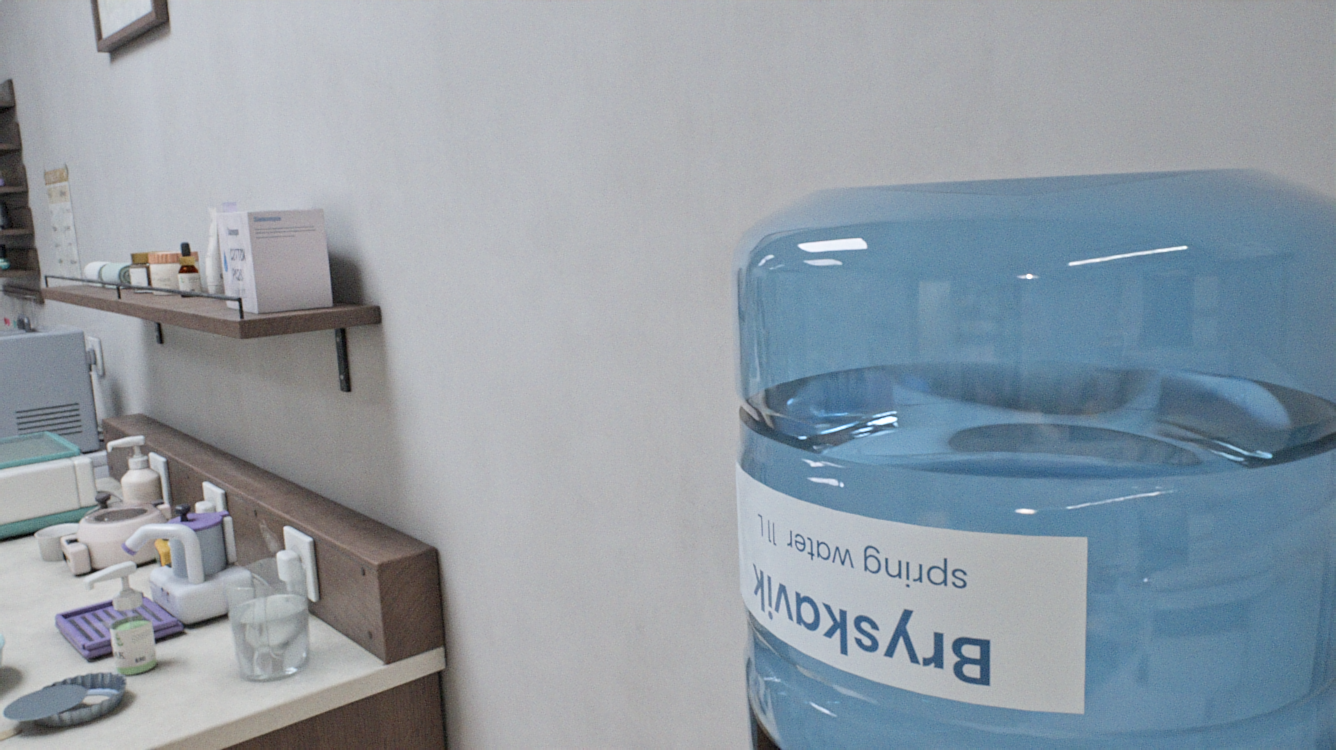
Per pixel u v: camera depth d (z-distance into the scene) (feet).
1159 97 1.773
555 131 3.104
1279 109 1.638
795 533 1.190
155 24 5.720
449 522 3.985
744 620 2.774
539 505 3.474
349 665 3.998
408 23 3.677
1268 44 1.637
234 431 5.794
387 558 3.965
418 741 4.140
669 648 3.042
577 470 3.273
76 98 7.415
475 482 3.784
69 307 8.585
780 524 1.216
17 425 7.002
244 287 4.133
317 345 4.720
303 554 4.408
